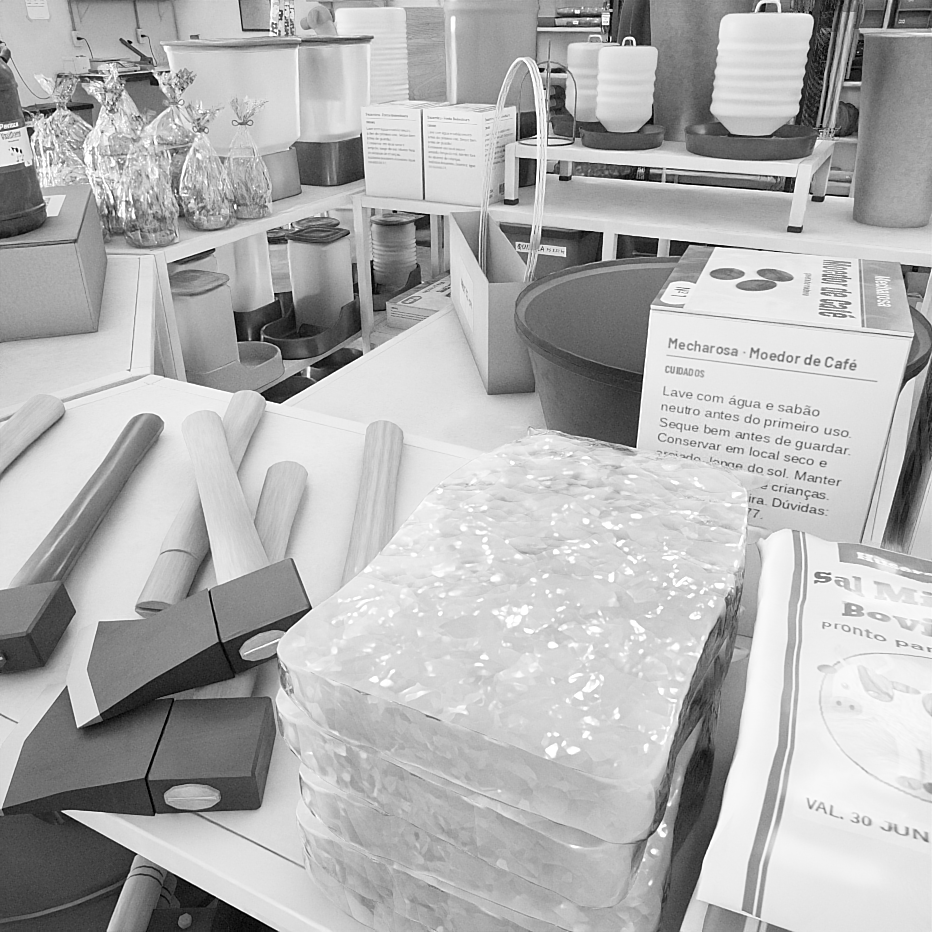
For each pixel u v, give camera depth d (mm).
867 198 1730
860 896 257
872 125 1664
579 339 1456
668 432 566
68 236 1144
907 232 1689
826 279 577
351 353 2823
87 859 719
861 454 525
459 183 1933
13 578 644
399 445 851
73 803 475
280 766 514
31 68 7275
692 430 559
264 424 936
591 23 6333
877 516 1133
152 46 8319
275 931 687
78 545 686
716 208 1901
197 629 542
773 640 348
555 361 1111
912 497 558
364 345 2244
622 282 1479
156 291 1593
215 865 455
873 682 326
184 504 740
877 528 1107
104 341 1173
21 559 710
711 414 549
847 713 310
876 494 1184
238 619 539
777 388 526
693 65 1817
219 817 482
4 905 686
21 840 734
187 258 1915
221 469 731
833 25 4334
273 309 2190
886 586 378
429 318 1865
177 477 832
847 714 309
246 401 925
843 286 562
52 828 745
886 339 490
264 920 449
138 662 536
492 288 1405
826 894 261
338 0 7359
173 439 905
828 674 328
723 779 503
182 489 811
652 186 2136
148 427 873
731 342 523
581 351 1462
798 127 1817
